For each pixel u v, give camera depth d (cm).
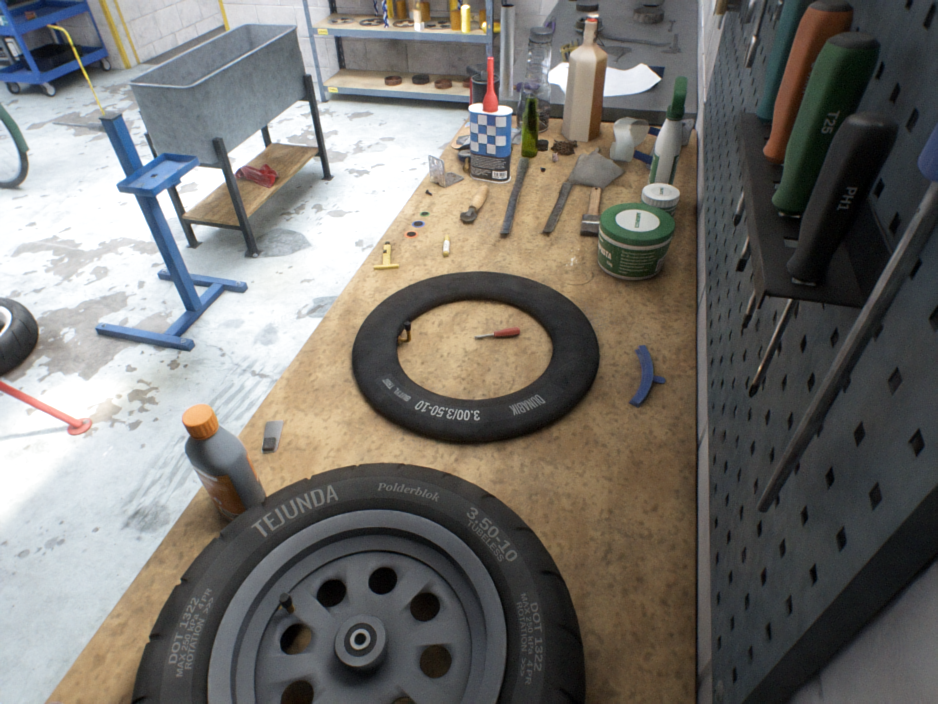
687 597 67.1
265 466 82.7
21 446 201.4
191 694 52.6
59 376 226.5
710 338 75.3
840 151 27.6
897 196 29.9
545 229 124.5
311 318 247.4
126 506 182.2
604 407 88.6
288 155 325.5
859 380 30.6
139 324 248.4
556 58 211.8
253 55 264.0
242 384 219.8
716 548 53.8
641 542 72.2
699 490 77.0
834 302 31.6
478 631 58.7
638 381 92.3
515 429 83.8
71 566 168.0
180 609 57.4
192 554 73.1
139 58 517.8
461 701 54.5
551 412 85.7
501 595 58.9
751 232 37.7
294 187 335.7
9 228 312.3
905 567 26.1
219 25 605.4
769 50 69.6
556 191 138.7
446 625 59.6
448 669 62.3
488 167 141.2
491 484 79.2
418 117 406.3
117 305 258.8
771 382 45.8
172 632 55.8
